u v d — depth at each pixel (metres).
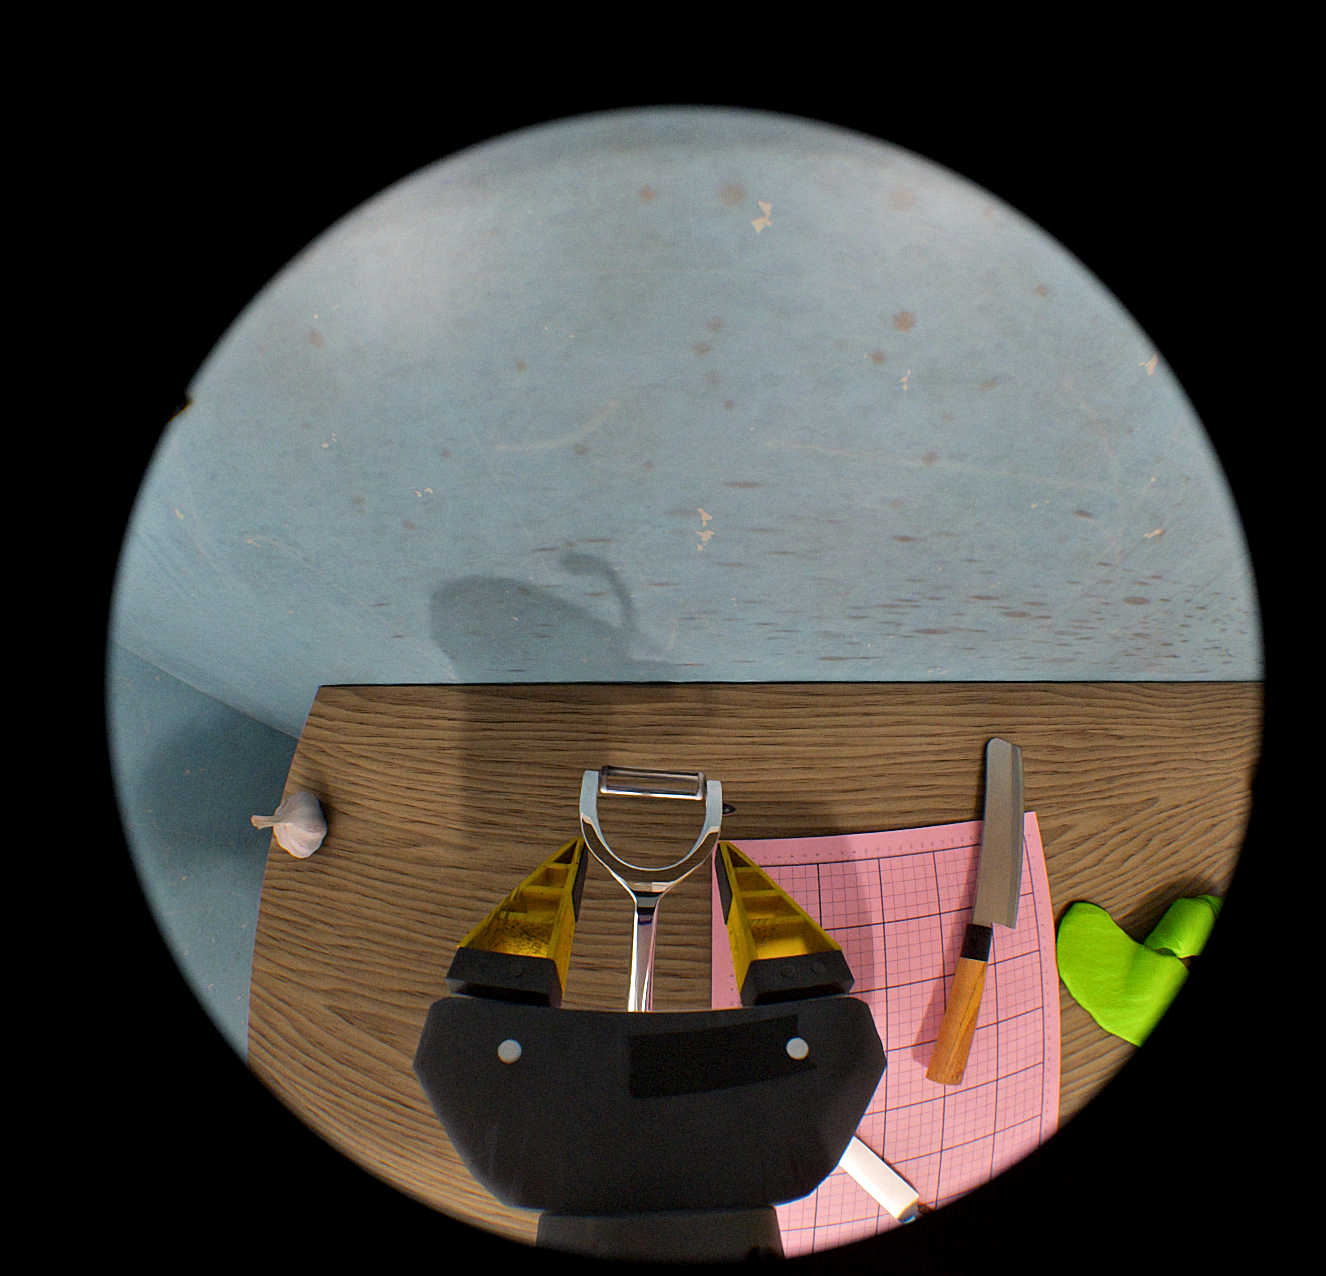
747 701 0.328
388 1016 0.208
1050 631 0.248
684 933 0.247
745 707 0.325
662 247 0.078
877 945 0.231
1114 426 0.100
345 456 0.131
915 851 0.260
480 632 0.271
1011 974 0.206
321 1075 0.173
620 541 0.196
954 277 0.074
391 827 0.283
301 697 0.397
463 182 0.053
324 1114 0.155
